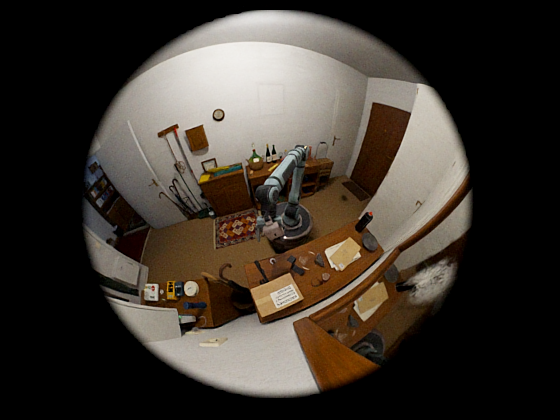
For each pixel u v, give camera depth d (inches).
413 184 27.68
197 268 49.89
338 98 50.90
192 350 4.02
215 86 31.98
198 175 61.33
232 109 43.68
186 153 49.19
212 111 40.53
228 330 13.03
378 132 58.19
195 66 20.20
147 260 46.42
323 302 15.98
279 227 15.92
